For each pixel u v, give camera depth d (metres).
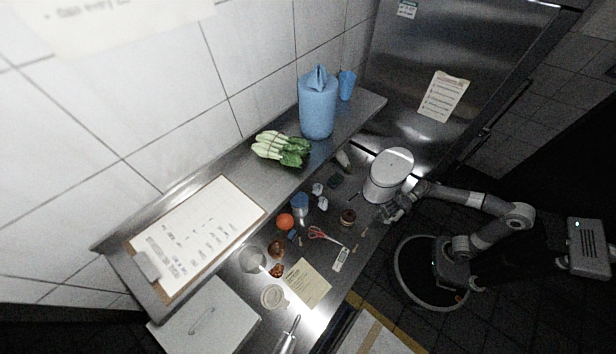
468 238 1.191
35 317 0.504
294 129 0.811
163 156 0.541
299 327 0.931
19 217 0.389
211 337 0.738
